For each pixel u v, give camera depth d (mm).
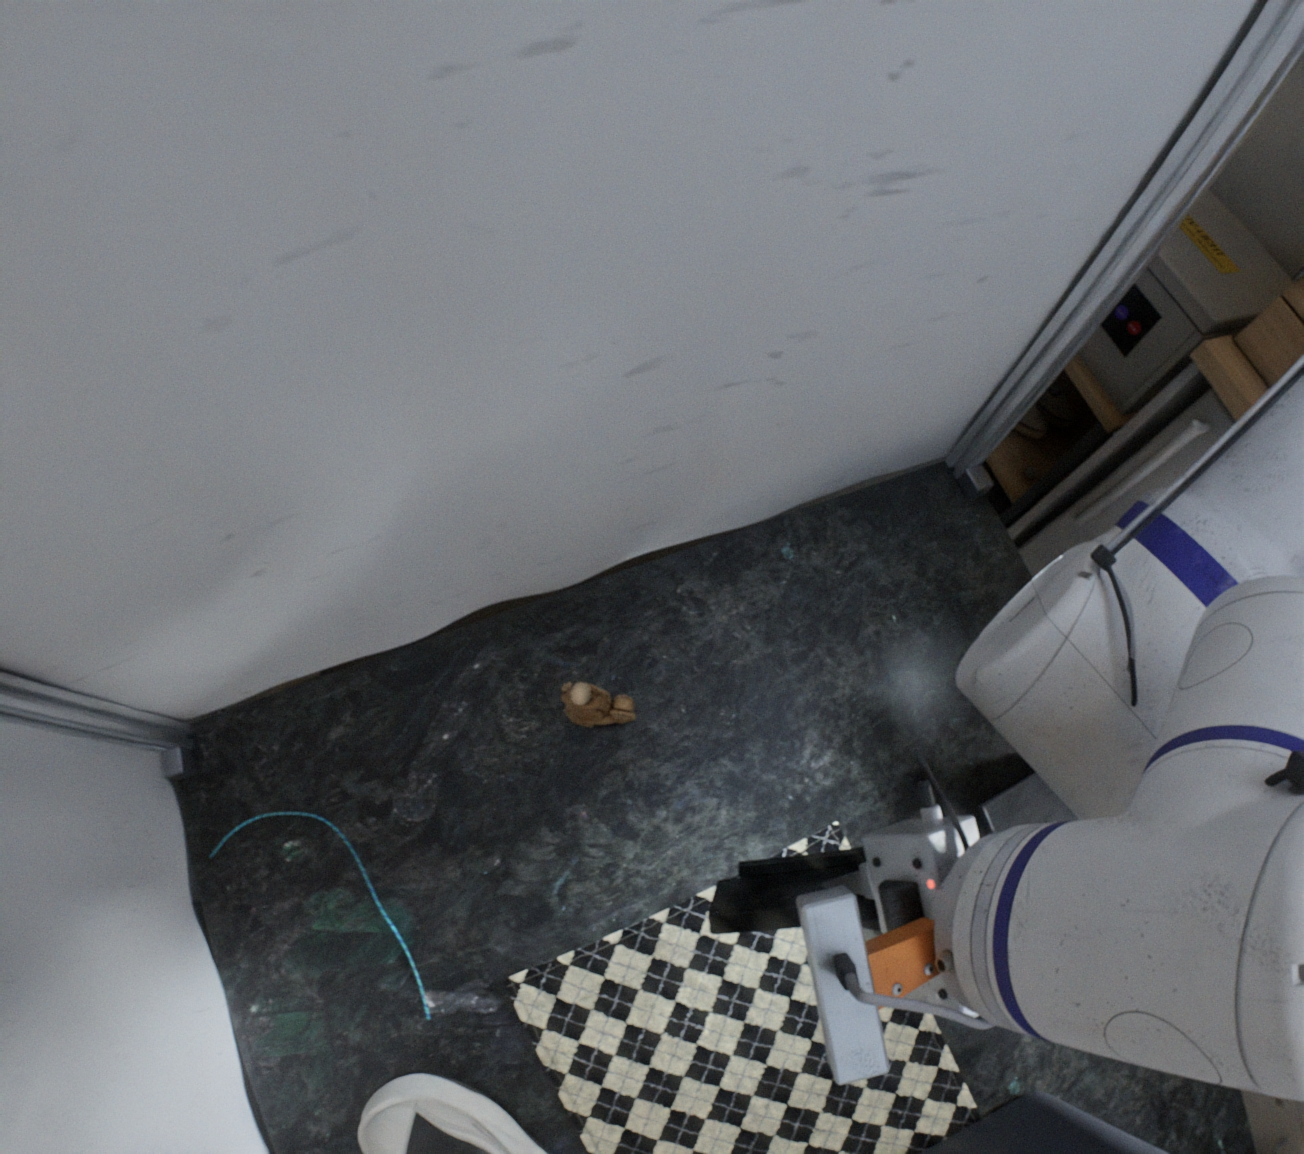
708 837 572
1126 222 366
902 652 638
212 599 422
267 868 548
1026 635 368
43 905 352
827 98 236
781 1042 495
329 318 262
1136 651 330
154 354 225
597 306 319
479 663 631
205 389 256
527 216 248
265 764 587
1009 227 356
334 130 183
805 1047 492
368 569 474
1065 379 1547
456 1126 426
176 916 497
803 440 547
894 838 314
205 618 440
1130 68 243
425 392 334
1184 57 238
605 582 664
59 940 352
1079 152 302
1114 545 344
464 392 343
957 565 675
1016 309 461
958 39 213
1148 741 329
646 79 206
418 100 183
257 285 227
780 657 636
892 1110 465
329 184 202
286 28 144
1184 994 130
